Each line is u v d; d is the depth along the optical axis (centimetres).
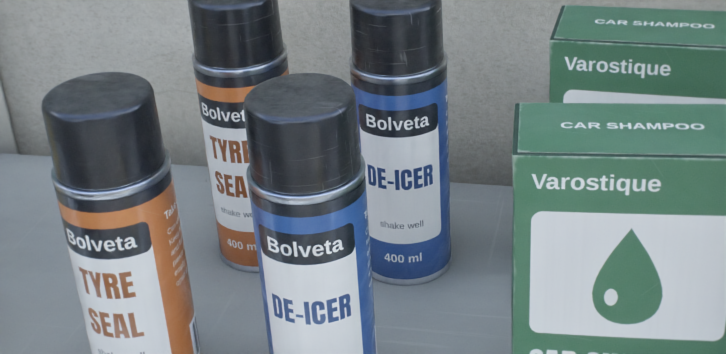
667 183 52.8
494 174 88.5
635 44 64.3
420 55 67.4
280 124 53.8
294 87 56.7
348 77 87.3
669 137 53.7
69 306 75.4
